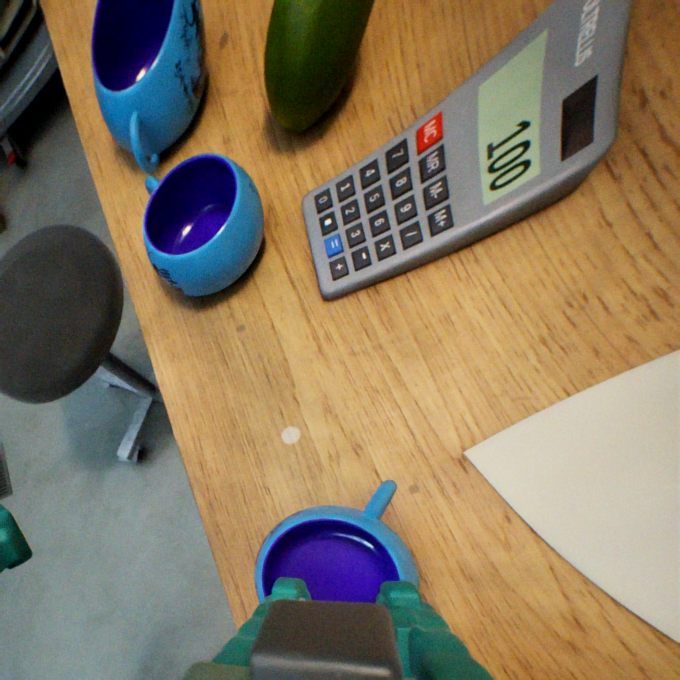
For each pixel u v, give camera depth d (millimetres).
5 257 829
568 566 287
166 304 443
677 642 273
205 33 427
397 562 271
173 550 1205
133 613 1236
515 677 291
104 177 500
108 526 1309
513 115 320
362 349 355
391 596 196
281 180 404
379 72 379
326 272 363
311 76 353
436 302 336
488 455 309
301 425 369
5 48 1456
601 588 280
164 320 442
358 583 331
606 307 299
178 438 419
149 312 451
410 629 173
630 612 278
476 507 309
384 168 351
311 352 373
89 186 1503
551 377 302
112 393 1361
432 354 333
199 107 453
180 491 1217
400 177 342
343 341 363
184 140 457
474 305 325
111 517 1308
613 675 278
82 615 1312
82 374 739
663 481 279
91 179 1503
